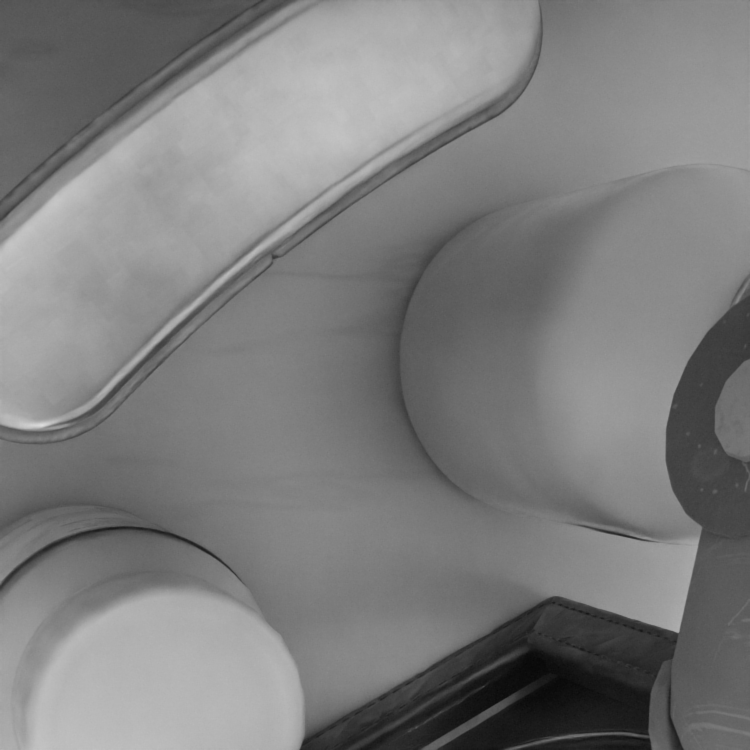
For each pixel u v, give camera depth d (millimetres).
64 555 241
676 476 110
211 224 183
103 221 178
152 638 215
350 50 186
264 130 184
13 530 282
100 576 237
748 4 348
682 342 245
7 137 288
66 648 211
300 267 315
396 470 330
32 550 251
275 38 182
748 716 101
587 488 265
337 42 185
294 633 327
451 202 326
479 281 287
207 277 184
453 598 341
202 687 219
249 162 183
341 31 185
